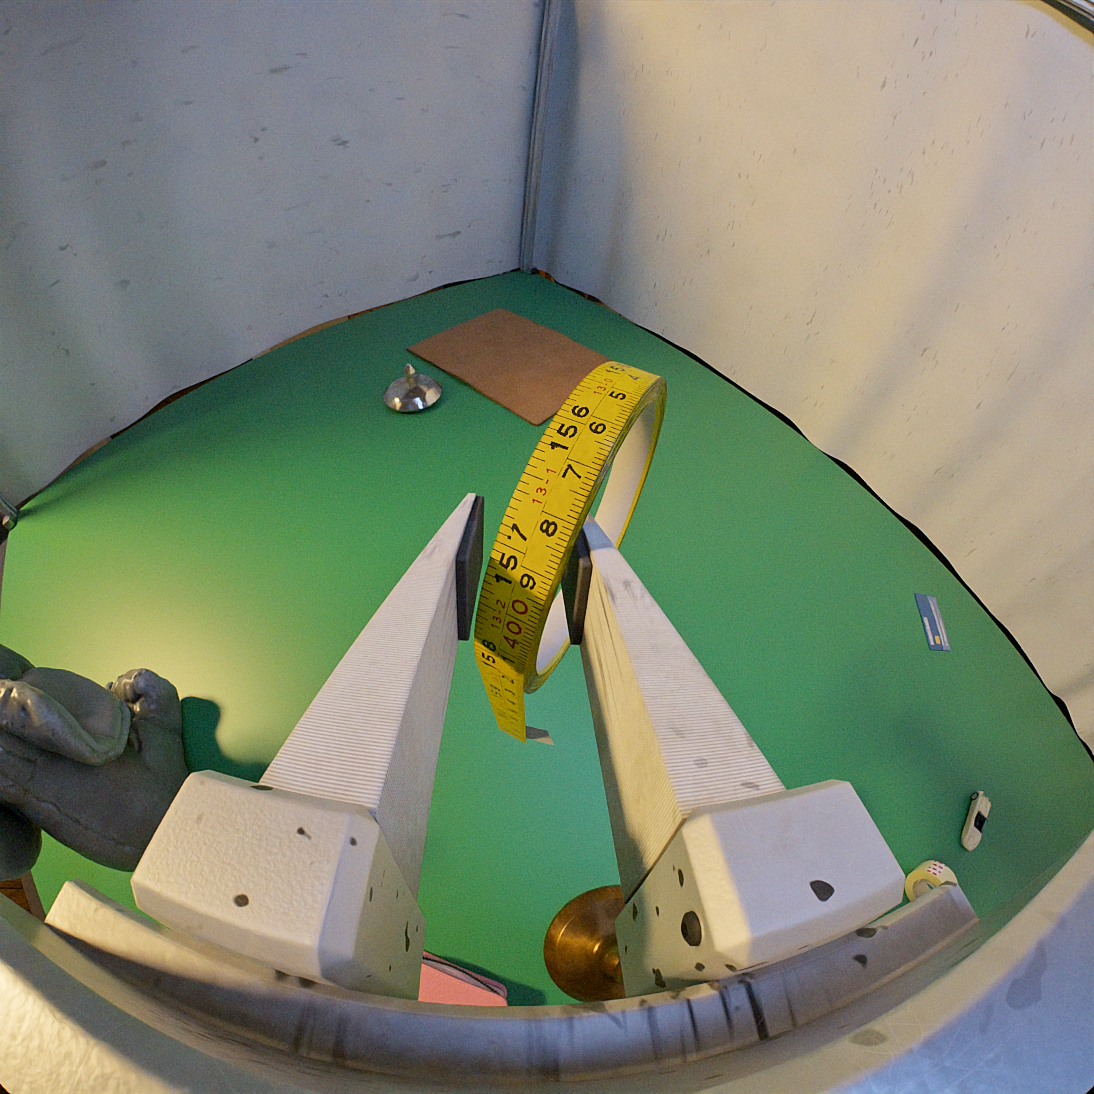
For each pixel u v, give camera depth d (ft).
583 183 2.023
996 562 1.330
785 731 1.081
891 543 1.588
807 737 1.071
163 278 1.243
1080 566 0.940
